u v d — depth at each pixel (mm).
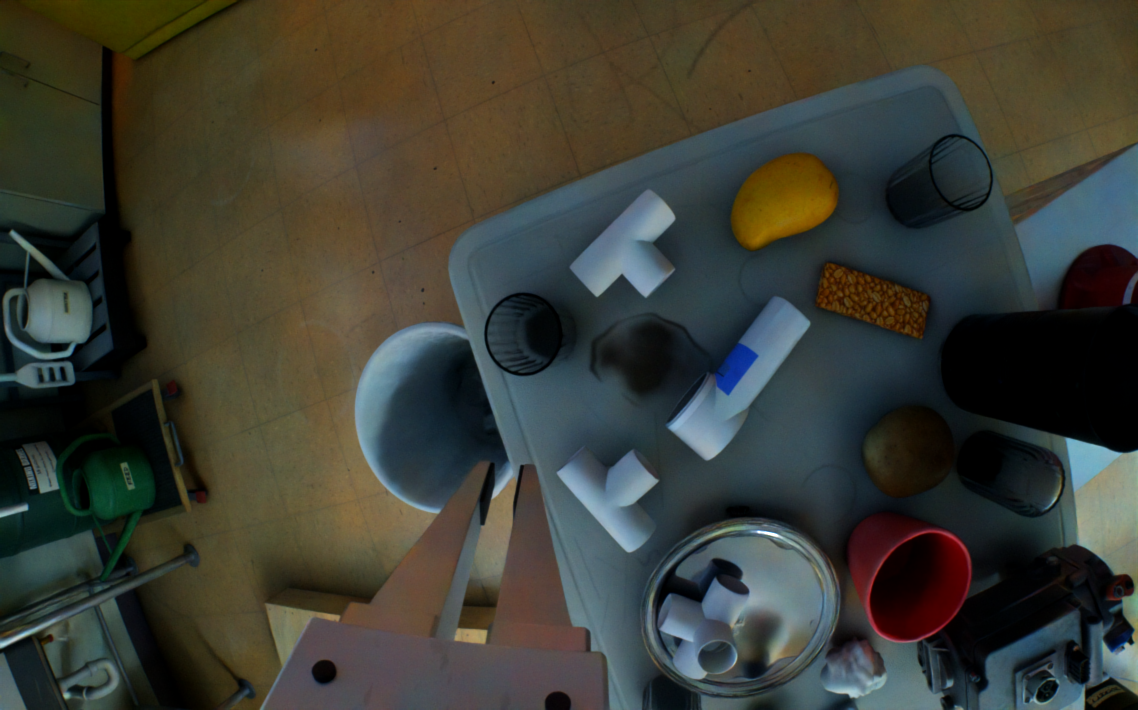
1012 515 406
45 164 1216
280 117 1413
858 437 442
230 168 1454
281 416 1415
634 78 1205
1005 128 1013
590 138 1228
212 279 1469
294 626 1291
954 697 341
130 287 1566
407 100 1324
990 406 348
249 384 1439
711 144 465
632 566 485
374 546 1359
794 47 1124
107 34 1364
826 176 391
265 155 1423
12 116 1091
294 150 1400
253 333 1433
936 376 425
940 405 424
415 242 1320
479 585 1299
